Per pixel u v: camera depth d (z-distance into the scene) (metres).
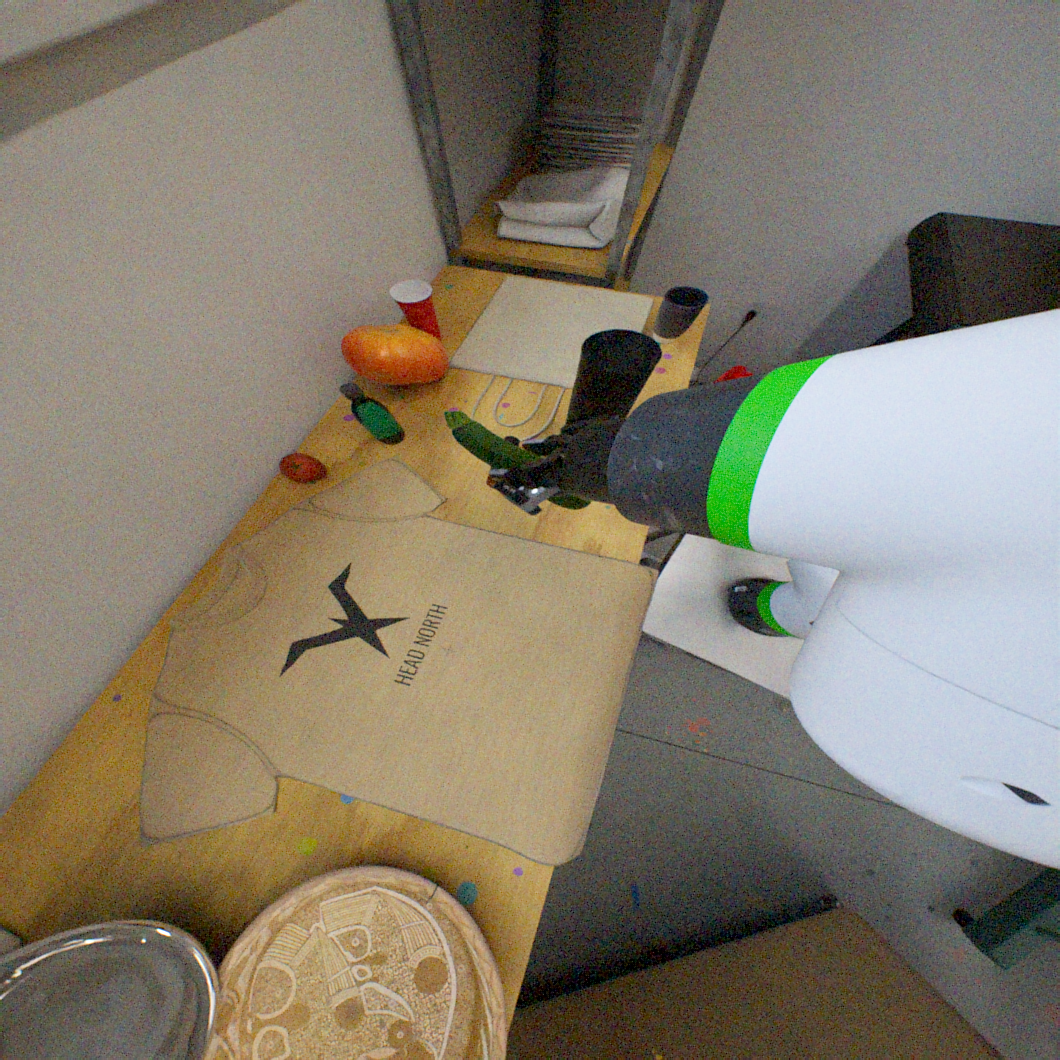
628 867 0.987
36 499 0.302
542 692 0.392
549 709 0.384
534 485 0.253
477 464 0.522
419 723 0.381
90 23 0.230
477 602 0.434
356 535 0.471
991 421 0.059
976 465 0.061
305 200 0.422
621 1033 0.733
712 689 1.171
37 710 0.361
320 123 0.404
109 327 0.304
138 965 0.286
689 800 1.049
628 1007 0.773
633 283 1.309
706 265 1.181
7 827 0.349
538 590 0.440
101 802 0.357
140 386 0.340
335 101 0.411
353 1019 0.285
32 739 0.366
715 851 1.001
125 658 0.426
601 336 0.370
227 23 0.302
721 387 0.114
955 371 0.065
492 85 0.673
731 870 0.984
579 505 0.329
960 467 0.062
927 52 0.681
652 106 0.449
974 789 0.086
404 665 0.405
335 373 0.572
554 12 0.720
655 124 0.465
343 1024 0.284
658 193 0.985
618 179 0.689
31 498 0.299
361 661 0.407
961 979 0.896
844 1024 0.677
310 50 0.368
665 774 1.076
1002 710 0.074
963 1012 0.873
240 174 0.351
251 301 0.407
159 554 0.417
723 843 1.008
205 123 0.313
